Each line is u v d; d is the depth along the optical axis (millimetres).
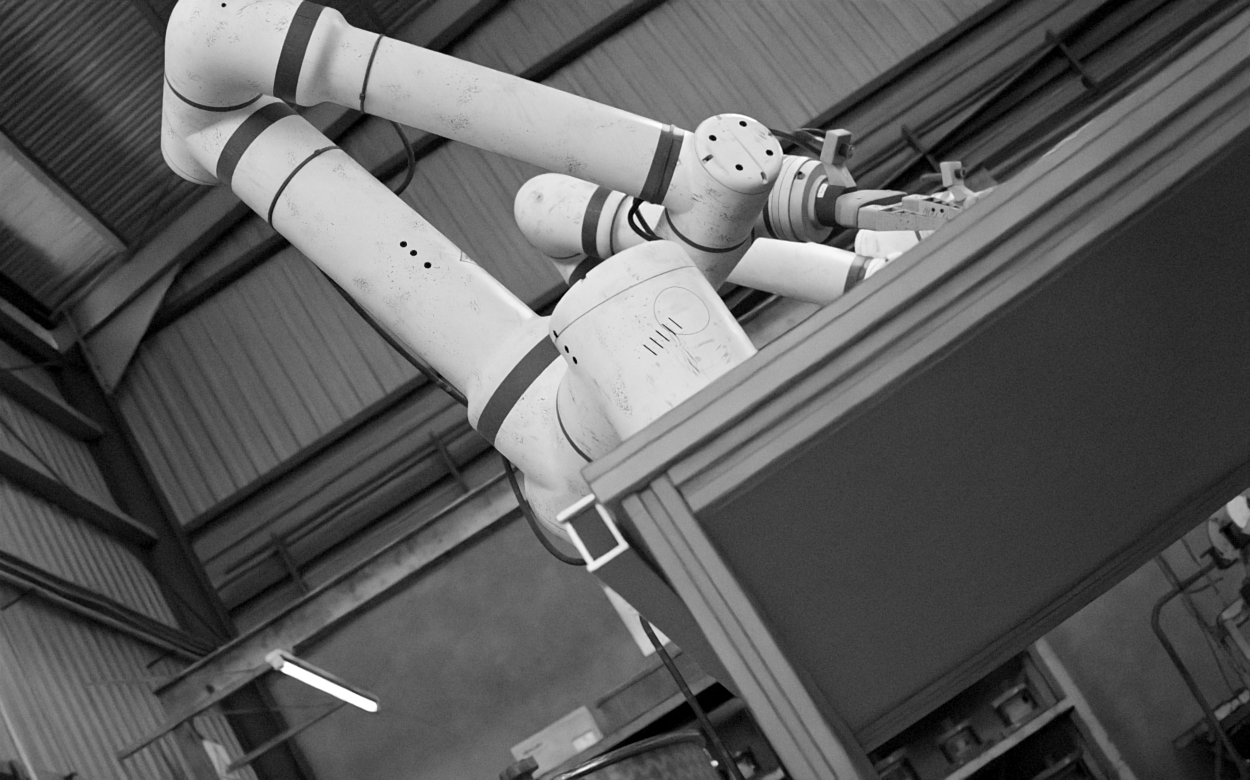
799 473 1225
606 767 3035
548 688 7739
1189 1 7616
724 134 1798
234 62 1858
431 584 8076
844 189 1899
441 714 7867
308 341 8806
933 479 1460
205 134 1962
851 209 1839
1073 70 7794
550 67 8740
